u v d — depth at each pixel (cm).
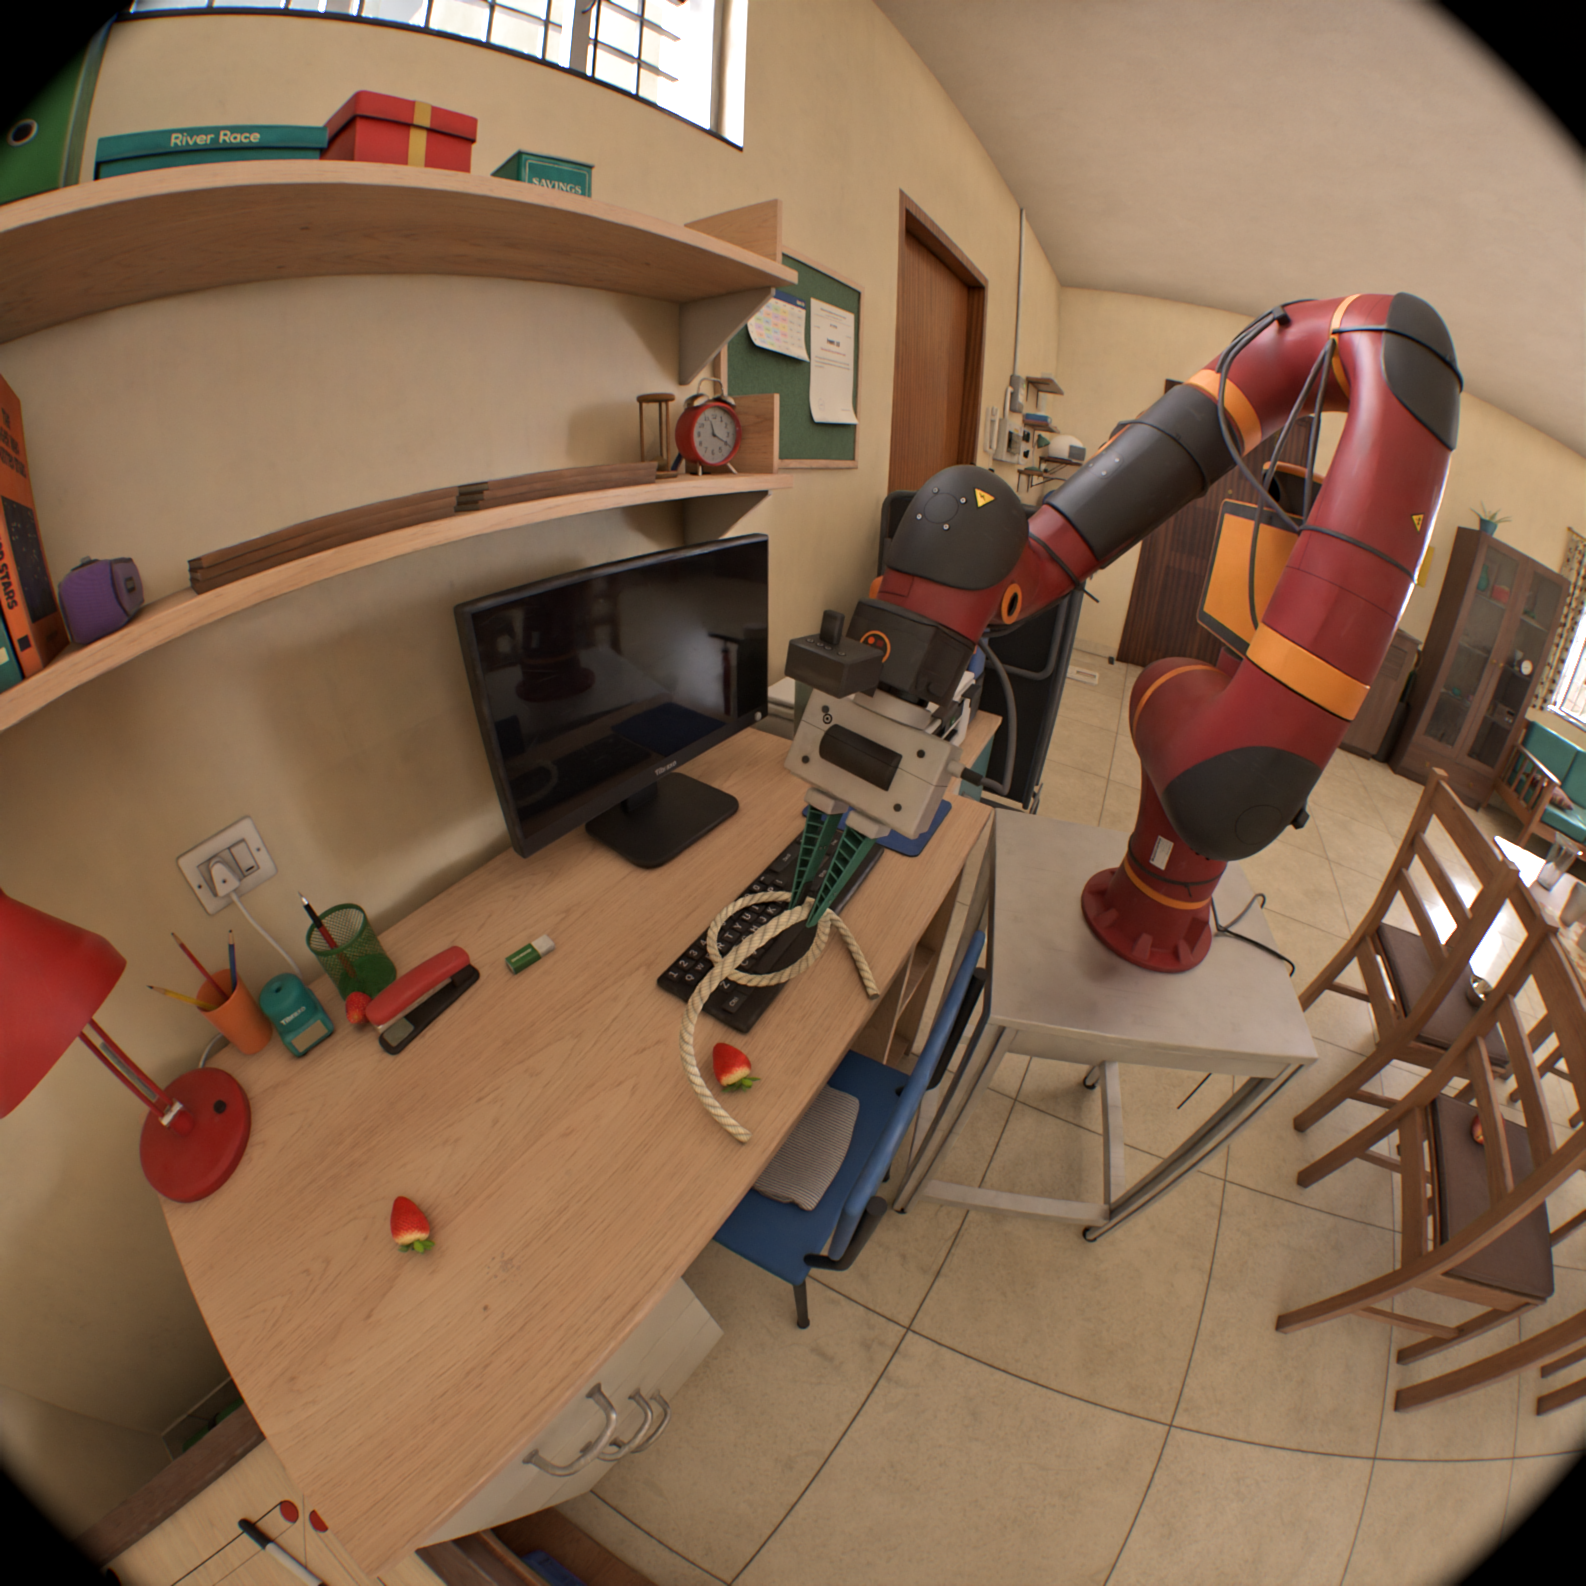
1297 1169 92.9
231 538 39.3
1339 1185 85.4
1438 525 205.6
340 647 55.1
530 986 61.2
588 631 63.1
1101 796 236.5
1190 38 41.3
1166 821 61.2
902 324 148.4
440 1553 19.7
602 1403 33.4
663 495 62.9
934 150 111.2
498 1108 48.1
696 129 57.4
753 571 83.2
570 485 53.6
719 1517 49.7
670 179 60.3
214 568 27.7
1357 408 22.0
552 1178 42.9
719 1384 71.6
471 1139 44.8
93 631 20.6
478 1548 22.7
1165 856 61.8
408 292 42.6
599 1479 50.3
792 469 118.7
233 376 31.7
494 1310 32.0
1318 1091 109.3
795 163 77.0
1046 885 79.0
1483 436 153.3
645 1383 48.1
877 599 37.2
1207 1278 77.9
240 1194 33.4
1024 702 153.7
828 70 67.1
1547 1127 27.5
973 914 104.4
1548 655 159.7
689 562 72.0
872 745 41.3
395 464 52.2
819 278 97.6
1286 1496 31.0
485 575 69.2
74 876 31.2
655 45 69.2
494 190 29.3
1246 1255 79.4
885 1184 107.1
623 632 67.5
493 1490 24.1
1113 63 64.0
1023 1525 44.4
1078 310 286.9
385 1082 48.2
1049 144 120.4
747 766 103.2
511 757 60.3
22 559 15.4
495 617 52.6
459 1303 31.8
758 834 86.6
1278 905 174.0
